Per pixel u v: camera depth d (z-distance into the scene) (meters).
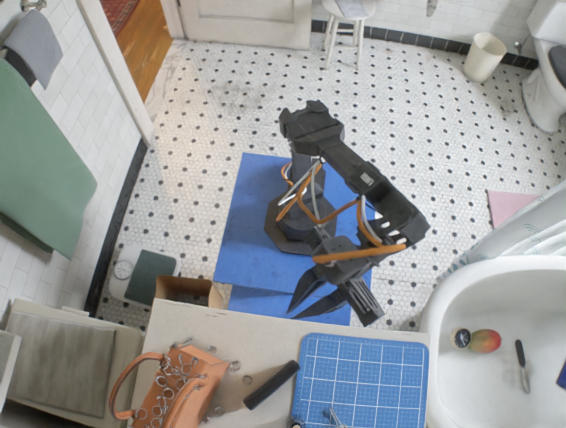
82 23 1.244
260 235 1.076
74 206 1.226
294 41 2.281
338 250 0.410
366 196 0.492
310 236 0.519
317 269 0.504
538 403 1.270
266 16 2.146
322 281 0.535
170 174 1.956
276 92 2.193
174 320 0.849
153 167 1.978
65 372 0.945
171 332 0.836
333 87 2.206
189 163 1.984
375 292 1.666
